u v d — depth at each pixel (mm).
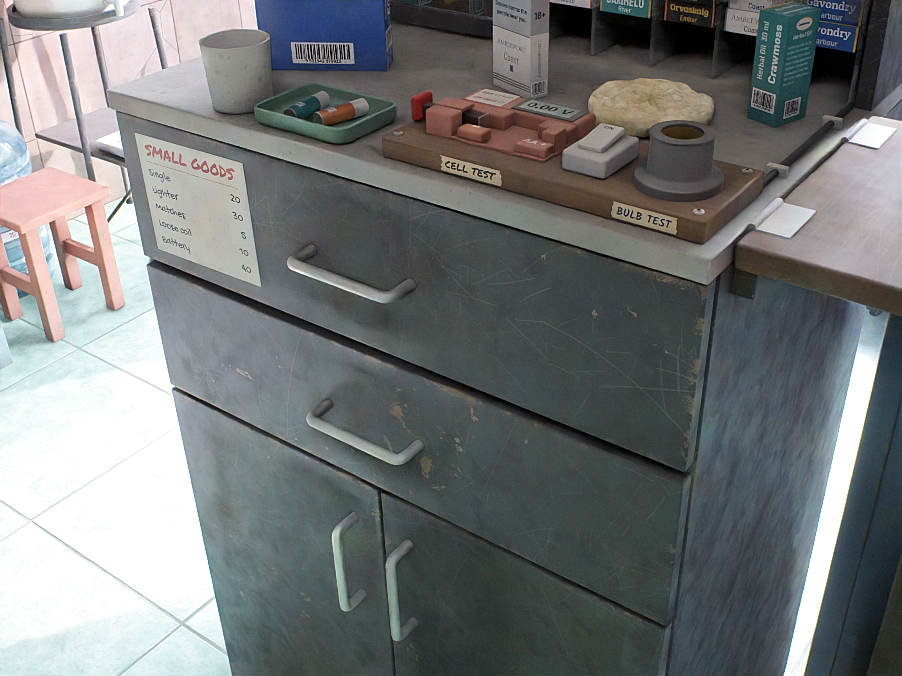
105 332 2334
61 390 2144
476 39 1089
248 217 947
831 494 1811
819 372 1024
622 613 879
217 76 898
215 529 1264
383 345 912
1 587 1671
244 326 1030
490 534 940
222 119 908
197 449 1201
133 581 1678
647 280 710
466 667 1063
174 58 2958
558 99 928
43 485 1887
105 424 2041
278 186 902
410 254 840
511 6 904
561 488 856
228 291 1037
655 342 730
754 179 729
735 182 724
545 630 955
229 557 1275
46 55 2627
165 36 2909
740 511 933
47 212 2174
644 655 887
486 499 921
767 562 1099
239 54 884
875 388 1170
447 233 805
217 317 1052
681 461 764
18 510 1830
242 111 914
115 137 2495
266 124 886
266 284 977
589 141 740
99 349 2274
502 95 842
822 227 702
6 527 1793
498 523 926
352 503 1054
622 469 804
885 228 699
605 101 861
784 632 1320
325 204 876
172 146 969
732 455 853
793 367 931
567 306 764
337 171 843
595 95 884
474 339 840
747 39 1048
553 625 944
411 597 1066
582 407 801
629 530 830
